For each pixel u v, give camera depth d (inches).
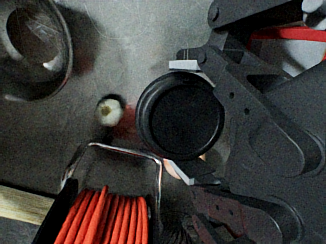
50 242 8.57
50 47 10.80
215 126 4.92
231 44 3.30
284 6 2.16
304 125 2.04
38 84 10.81
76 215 8.39
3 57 10.55
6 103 12.50
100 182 16.33
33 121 13.22
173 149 4.91
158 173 13.64
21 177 15.75
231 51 3.39
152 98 4.43
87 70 11.62
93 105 12.78
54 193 16.81
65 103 12.64
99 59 11.32
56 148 14.42
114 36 10.74
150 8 10.12
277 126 1.99
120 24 10.45
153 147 4.75
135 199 10.97
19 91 10.19
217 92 2.97
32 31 10.37
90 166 15.41
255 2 2.38
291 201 2.28
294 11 2.34
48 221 7.73
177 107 4.65
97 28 10.51
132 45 11.00
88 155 14.85
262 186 2.64
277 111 2.20
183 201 17.90
